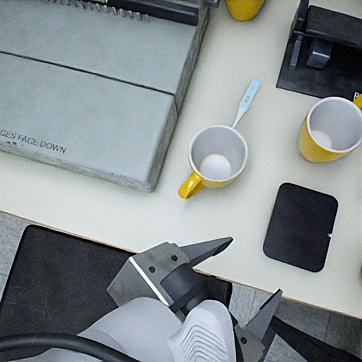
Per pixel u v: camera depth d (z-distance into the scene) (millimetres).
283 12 705
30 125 558
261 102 660
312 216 594
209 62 683
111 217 617
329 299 576
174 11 569
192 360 239
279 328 1126
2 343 197
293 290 581
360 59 653
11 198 629
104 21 600
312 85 656
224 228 607
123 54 584
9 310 1428
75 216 619
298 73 659
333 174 625
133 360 209
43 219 619
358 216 607
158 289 297
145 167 538
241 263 593
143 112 559
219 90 668
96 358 214
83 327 1408
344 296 576
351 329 1391
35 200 627
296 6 708
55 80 576
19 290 1447
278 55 682
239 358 244
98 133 552
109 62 581
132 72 576
